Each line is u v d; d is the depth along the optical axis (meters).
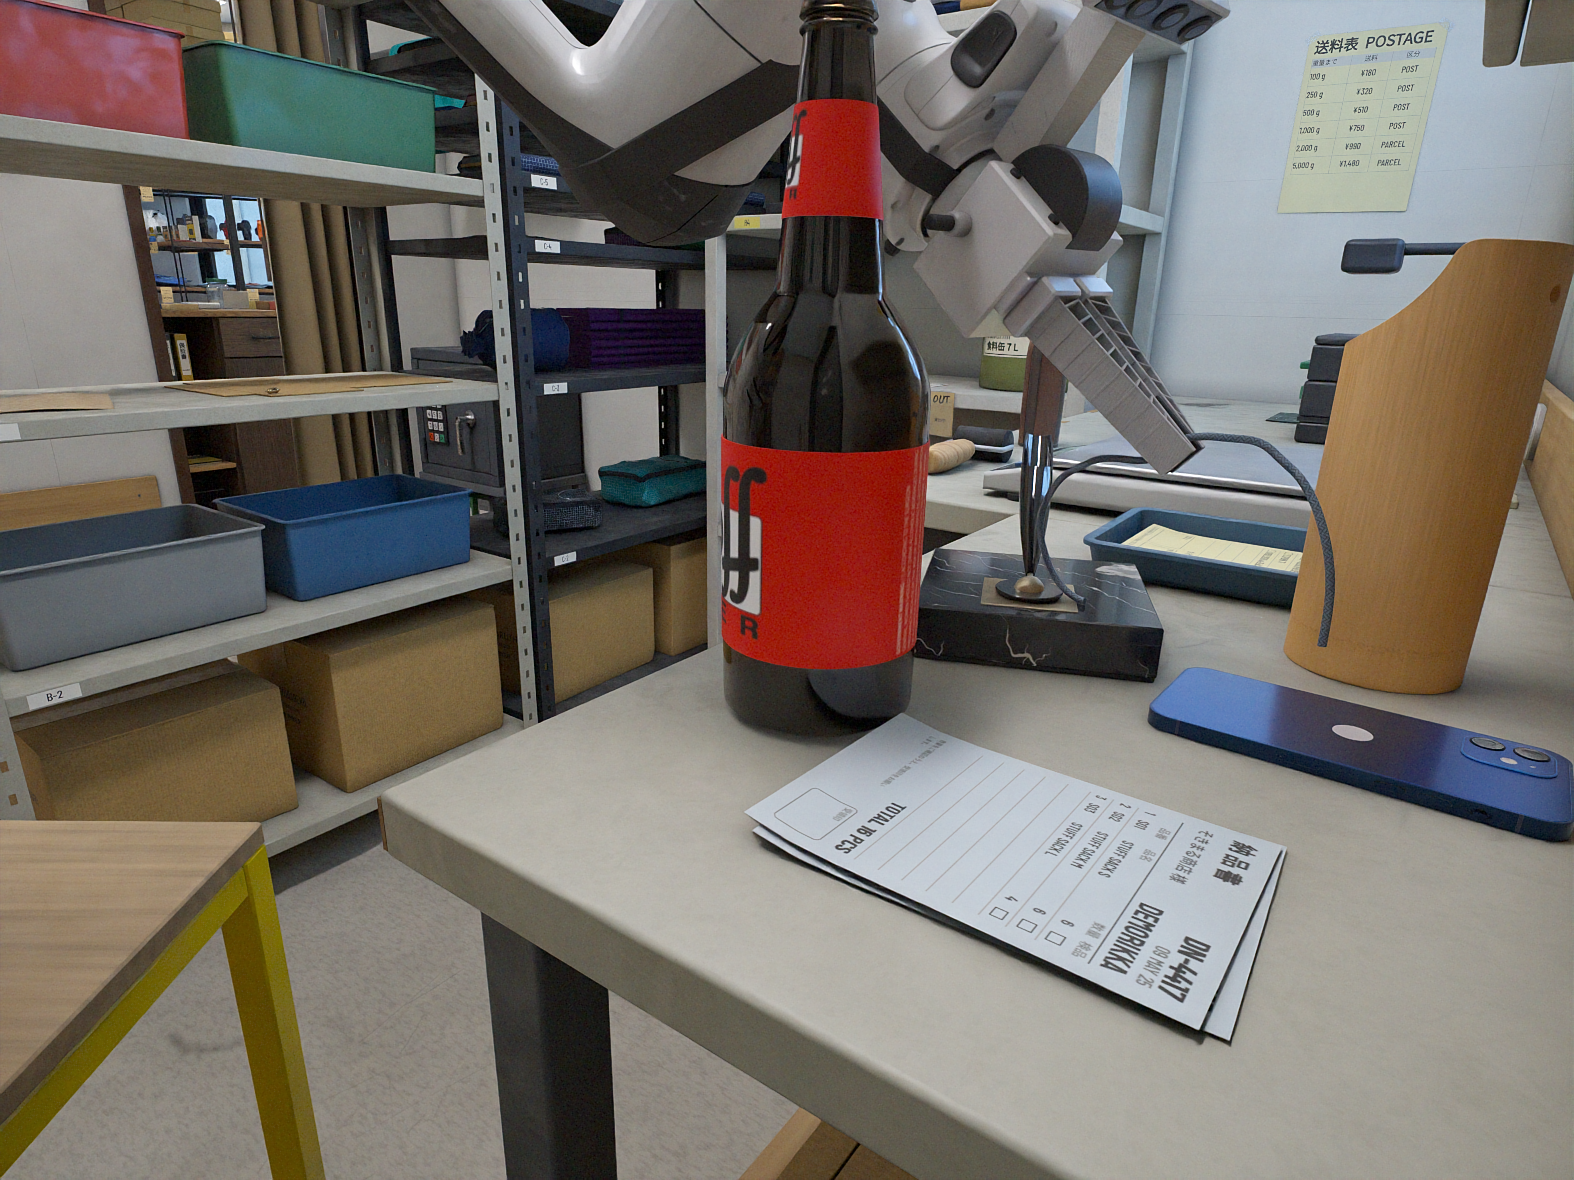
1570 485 0.711
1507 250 0.378
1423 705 0.427
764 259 2.315
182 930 0.524
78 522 1.531
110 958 0.476
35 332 2.306
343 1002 1.380
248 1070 1.256
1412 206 1.635
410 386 1.688
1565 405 0.919
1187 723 0.387
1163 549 0.646
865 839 0.304
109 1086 1.227
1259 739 0.373
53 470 2.392
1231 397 1.879
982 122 0.434
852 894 0.282
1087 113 0.425
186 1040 1.304
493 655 1.924
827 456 0.339
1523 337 0.388
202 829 0.591
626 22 0.415
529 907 0.292
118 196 2.390
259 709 1.565
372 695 1.705
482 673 1.909
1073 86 0.403
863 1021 0.232
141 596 1.397
